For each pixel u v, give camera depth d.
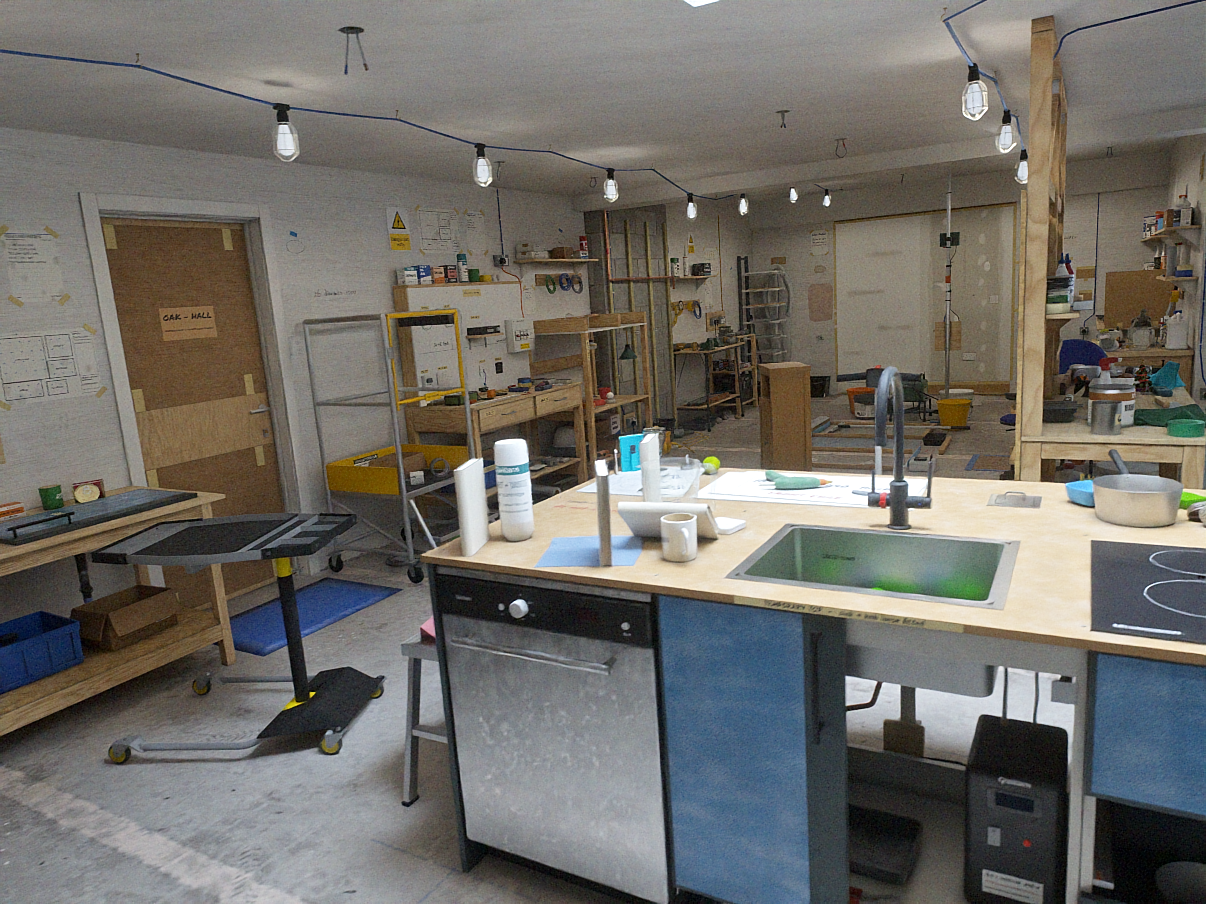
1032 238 3.075
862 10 2.705
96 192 3.738
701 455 7.535
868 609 1.531
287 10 2.341
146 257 4.053
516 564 1.940
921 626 1.477
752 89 3.693
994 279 9.639
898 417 1.952
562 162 5.311
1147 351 6.117
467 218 5.961
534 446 6.676
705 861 1.839
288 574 2.970
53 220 3.588
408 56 2.848
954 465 6.449
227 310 4.444
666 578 1.773
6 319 3.445
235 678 3.366
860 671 1.657
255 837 2.440
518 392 5.845
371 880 2.220
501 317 6.119
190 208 4.114
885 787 2.185
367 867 2.273
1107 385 3.321
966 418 7.814
